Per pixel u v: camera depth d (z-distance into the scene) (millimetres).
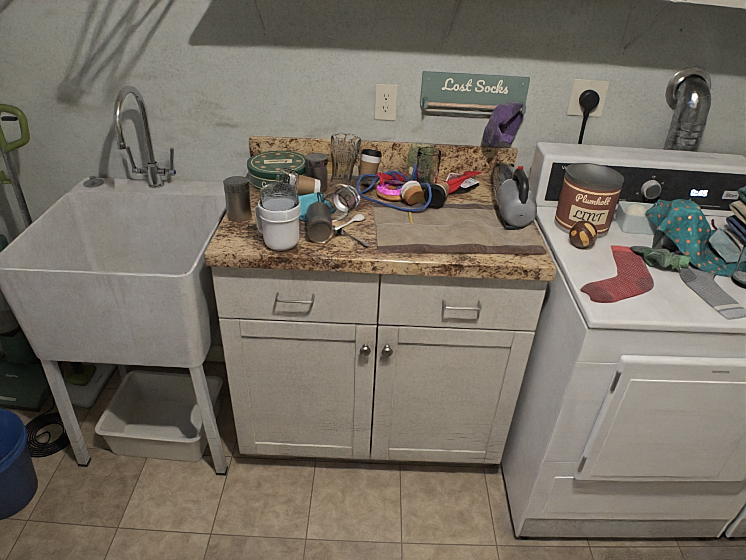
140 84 1742
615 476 1481
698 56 1661
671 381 1277
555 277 1468
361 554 1683
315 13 1620
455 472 1955
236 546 1685
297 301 1455
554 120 1787
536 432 1566
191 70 1717
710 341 1253
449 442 1818
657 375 1270
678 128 1702
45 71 1719
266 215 1338
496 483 1921
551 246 1512
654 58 1669
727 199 1657
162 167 1900
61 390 1697
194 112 1792
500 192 1582
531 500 1596
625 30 1624
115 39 1664
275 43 1669
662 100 1741
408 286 1465
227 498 1826
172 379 2113
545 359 1520
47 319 1499
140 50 1683
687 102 1657
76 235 1832
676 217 1400
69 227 1790
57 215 1721
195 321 1514
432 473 1948
